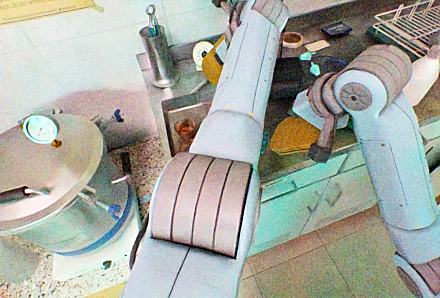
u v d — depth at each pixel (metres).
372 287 1.207
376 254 1.293
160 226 0.219
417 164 0.343
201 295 0.180
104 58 0.859
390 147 0.332
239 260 0.210
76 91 0.912
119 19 0.785
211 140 0.283
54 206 0.561
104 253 0.825
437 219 0.394
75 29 0.764
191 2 0.820
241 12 0.432
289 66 0.722
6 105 0.864
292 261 1.298
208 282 0.189
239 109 0.311
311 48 0.936
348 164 0.769
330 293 1.203
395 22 0.996
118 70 0.907
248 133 0.290
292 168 0.646
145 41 0.745
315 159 0.369
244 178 0.222
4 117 0.893
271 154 0.662
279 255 1.319
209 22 0.890
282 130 0.585
